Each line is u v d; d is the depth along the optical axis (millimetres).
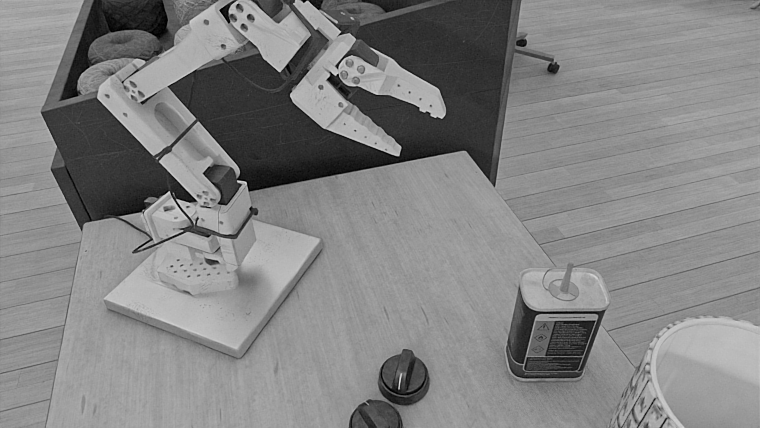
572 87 2713
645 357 265
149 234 697
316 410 501
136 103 477
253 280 609
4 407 1398
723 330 283
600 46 3097
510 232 686
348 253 662
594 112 2515
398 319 581
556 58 2983
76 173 704
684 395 323
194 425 492
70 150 683
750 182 2076
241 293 594
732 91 2647
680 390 320
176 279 591
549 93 2668
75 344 564
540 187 2078
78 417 500
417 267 641
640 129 2391
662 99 2598
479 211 720
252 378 529
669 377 312
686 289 1663
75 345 563
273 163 782
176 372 536
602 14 3489
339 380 525
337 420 493
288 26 397
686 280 1692
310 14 424
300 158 791
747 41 3110
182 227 582
